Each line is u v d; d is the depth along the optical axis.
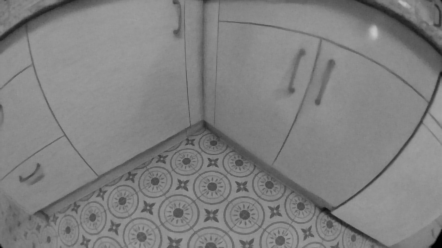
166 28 0.459
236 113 0.653
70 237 0.259
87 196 0.497
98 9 0.247
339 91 0.297
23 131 0.158
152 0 0.357
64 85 0.270
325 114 0.354
